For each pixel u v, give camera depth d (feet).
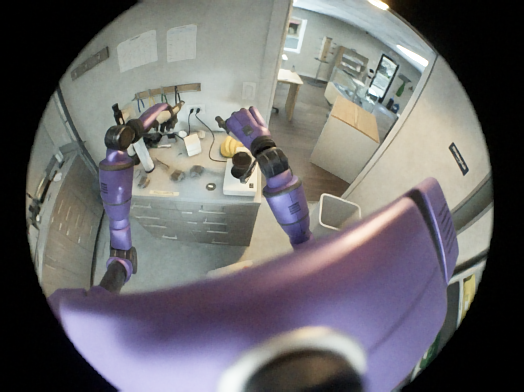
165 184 2.689
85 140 2.837
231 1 1.052
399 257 0.357
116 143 1.193
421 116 2.103
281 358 0.220
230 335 0.250
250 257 5.198
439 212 0.566
